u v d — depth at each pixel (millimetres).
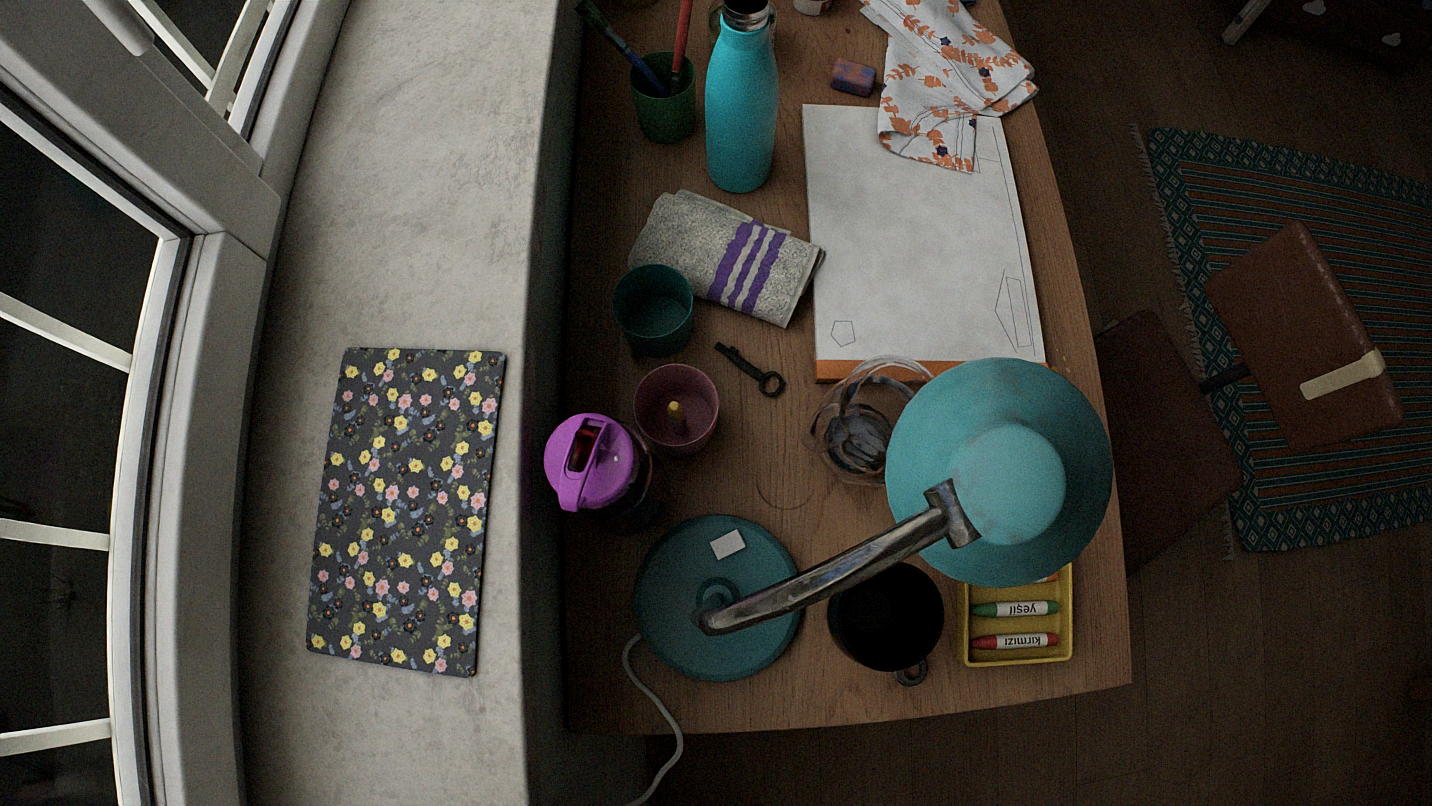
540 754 497
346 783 362
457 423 417
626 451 430
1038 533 217
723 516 612
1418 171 1669
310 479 410
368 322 437
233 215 367
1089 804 1206
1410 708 1220
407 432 415
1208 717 1246
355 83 490
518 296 442
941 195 698
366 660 380
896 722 1257
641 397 603
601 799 718
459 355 428
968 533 224
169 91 288
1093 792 1213
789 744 1246
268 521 402
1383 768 1183
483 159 469
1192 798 1199
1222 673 1270
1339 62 1776
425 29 504
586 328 672
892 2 761
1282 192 1584
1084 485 260
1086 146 1593
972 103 741
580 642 600
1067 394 281
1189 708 1253
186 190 317
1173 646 1288
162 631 299
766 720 585
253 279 394
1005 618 604
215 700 324
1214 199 1560
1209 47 1726
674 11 779
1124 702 1261
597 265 689
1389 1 1420
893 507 316
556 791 530
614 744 840
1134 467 961
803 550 623
